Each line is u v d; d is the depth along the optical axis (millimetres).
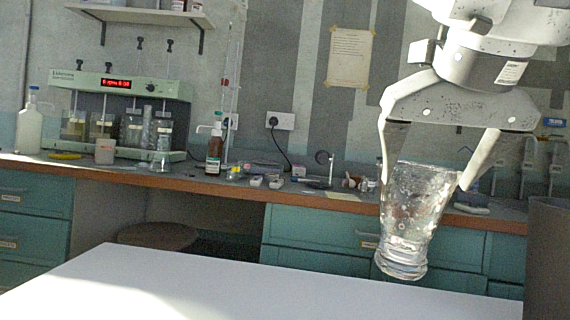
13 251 1151
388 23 1588
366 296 778
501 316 752
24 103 1774
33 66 1766
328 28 1615
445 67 258
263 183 1177
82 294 655
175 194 1652
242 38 1656
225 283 766
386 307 735
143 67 1708
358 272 1036
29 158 1167
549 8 192
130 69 1715
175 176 1121
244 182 1153
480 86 243
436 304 776
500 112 269
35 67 1765
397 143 296
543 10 193
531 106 267
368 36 1596
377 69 1596
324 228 1048
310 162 1617
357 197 1098
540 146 1533
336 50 1612
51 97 1759
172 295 688
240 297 710
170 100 1573
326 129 1625
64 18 1744
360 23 1600
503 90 244
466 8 194
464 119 273
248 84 1658
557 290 607
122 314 603
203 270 822
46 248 1139
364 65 1600
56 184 1132
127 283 717
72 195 1133
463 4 192
